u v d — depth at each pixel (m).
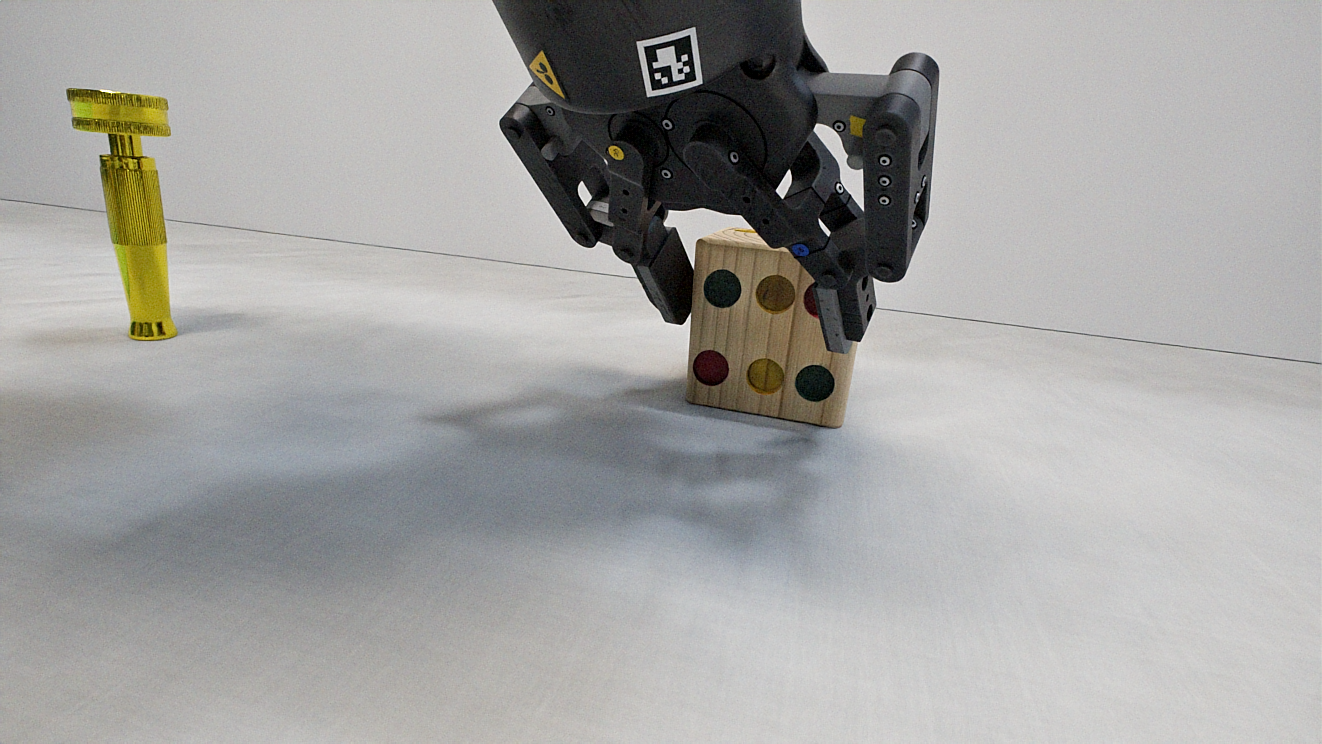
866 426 0.285
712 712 0.129
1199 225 0.474
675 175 0.216
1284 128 0.447
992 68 0.478
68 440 0.214
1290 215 0.459
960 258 0.517
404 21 0.572
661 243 0.269
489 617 0.150
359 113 0.605
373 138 0.609
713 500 0.211
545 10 0.152
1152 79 0.457
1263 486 0.258
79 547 0.162
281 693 0.125
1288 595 0.186
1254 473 0.270
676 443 0.251
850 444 0.264
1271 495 0.250
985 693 0.140
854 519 0.207
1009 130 0.486
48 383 0.257
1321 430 0.331
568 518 0.193
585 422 0.263
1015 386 0.361
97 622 0.139
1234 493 0.249
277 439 0.227
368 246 0.633
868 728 0.129
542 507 0.198
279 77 0.615
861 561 0.184
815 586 0.172
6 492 0.182
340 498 0.194
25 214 0.649
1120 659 0.154
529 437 0.245
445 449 0.230
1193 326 0.492
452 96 0.580
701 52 0.157
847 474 0.237
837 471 0.239
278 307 0.393
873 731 0.128
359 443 0.229
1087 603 0.174
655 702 0.131
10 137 0.710
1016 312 0.518
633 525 0.193
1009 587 0.178
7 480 0.188
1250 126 0.451
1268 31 0.436
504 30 0.554
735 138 0.192
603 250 0.585
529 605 0.155
